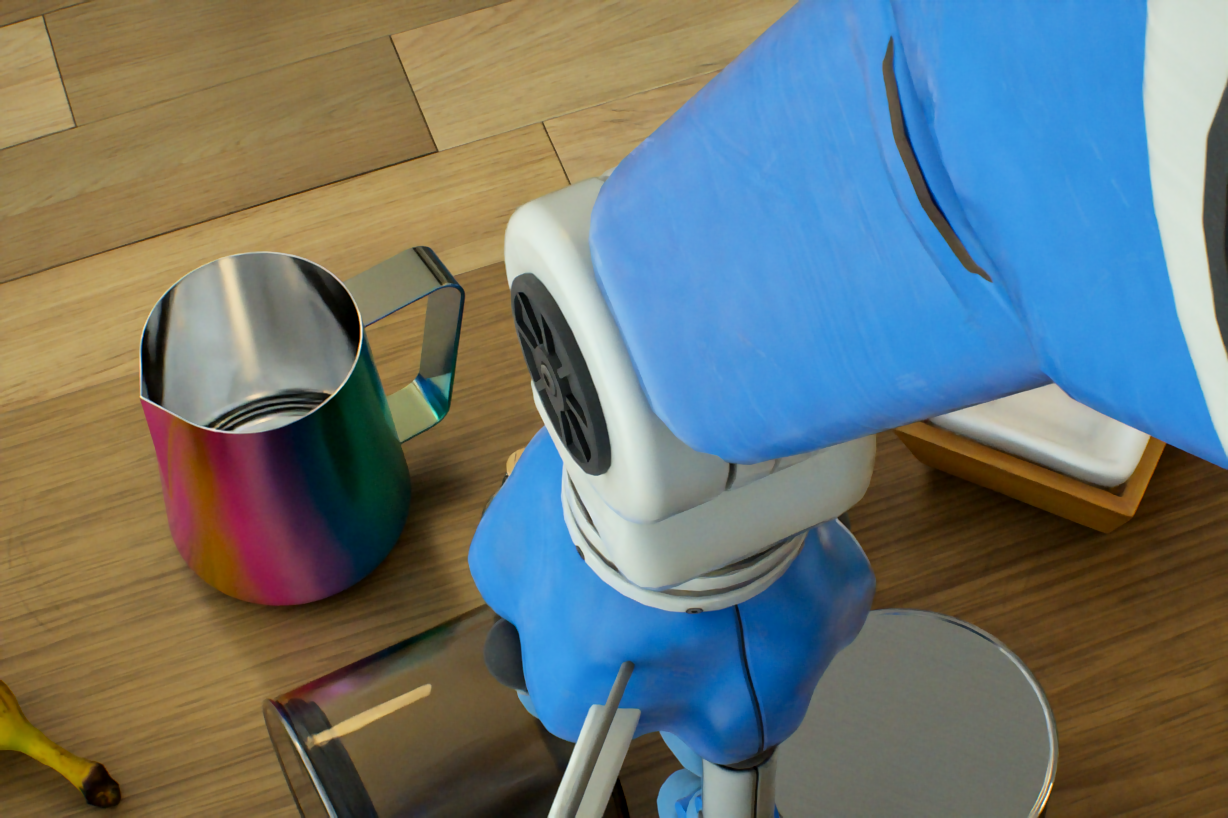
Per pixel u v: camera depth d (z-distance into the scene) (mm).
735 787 689
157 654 1005
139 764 978
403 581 1020
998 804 855
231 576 998
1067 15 265
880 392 380
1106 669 988
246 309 1002
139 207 2500
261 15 2637
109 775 964
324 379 1043
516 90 2567
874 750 868
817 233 376
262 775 974
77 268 2462
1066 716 977
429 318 1016
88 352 2406
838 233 367
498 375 1074
